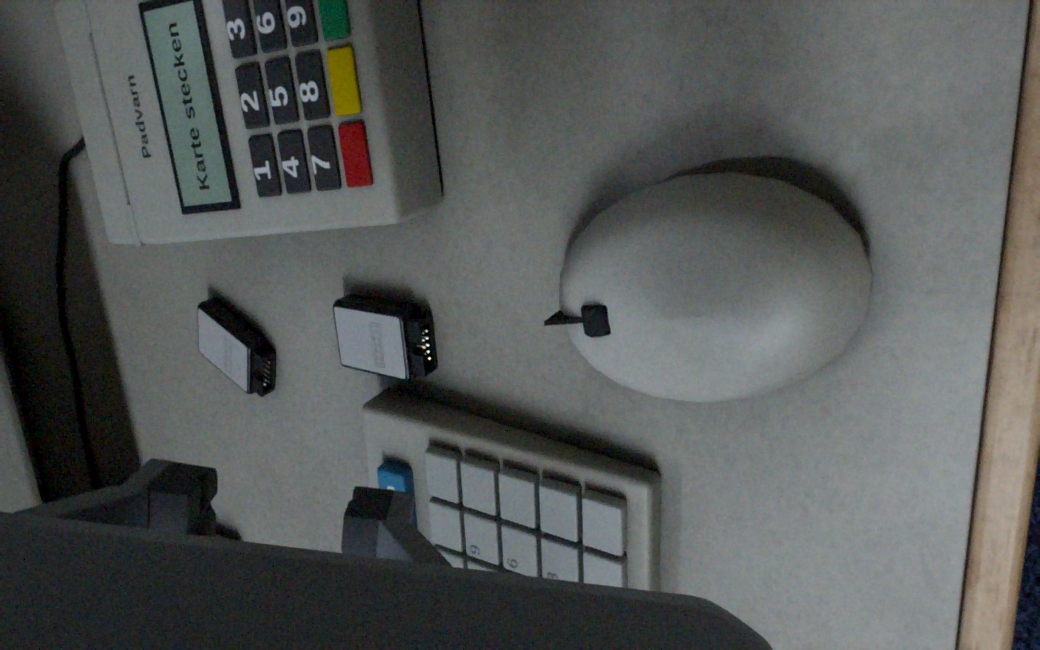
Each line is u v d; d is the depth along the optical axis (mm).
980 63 187
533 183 272
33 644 93
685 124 234
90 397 530
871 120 204
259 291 384
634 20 235
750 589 263
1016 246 192
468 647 106
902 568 230
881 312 215
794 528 247
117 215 327
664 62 233
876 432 224
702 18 223
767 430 244
